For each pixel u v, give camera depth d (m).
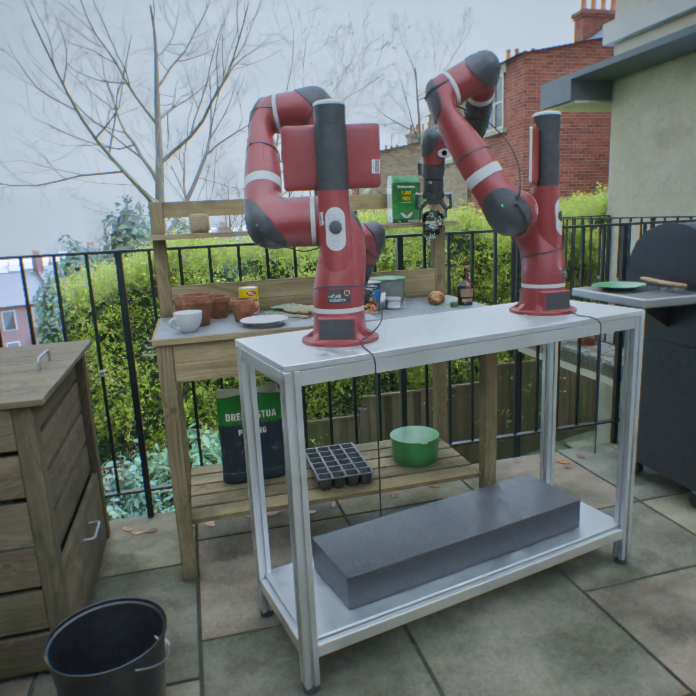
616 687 1.518
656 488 2.583
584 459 2.919
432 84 1.715
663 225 2.365
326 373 1.401
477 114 1.808
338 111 1.466
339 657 1.673
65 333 2.316
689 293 2.193
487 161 1.688
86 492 2.130
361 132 1.526
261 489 1.768
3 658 1.602
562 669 1.588
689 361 2.308
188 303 2.038
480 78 1.705
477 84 1.716
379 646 1.709
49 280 39.294
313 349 1.510
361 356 1.433
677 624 1.736
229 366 1.964
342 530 1.868
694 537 2.189
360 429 7.445
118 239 28.284
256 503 1.769
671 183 5.547
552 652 1.652
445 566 1.770
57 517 1.747
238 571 2.111
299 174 1.540
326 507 2.555
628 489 1.980
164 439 6.907
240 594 1.979
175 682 1.611
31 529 1.557
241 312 2.108
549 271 1.843
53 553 1.582
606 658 1.619
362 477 2.247
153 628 1.536
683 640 1.671
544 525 1.933
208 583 2.048
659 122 5.611
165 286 2.298
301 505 1.438
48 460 1.713
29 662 1.623
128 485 4.572
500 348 1.627
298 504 1.426
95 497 2.215
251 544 2.286
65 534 1.894
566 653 1.645
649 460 2.572
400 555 1.715
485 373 2.210
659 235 2.390
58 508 1.768
